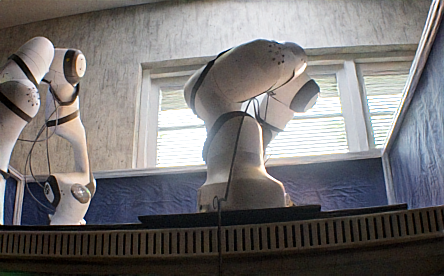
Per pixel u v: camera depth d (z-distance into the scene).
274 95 1.278
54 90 1.392
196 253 0.690
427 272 1.236
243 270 0.710
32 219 2.214
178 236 0.709
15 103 1.003
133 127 2.479
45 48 1.231
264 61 0.904
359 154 2.092
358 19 2.617
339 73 2.608
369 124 2.453
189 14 2.769
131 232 0.719
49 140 2.511
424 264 1.075
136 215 2.151
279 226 0.691
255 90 0.946
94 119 2.531
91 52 2.739
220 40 2.656
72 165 2.426
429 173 1.464
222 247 0.689
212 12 2.754
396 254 0.682
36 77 1.173
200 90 0.987
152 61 2.651
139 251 0.707
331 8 2.671
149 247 0.705
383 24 2.584
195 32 2.702
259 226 0.697
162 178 2.209
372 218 0.674
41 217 2.211
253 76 0.918
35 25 2.914
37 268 0.754
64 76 1.322
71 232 0.731
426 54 1.353
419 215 0.666
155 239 0.712
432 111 1.397
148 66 2.695
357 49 2.573
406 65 2.582
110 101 2.568
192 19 2.748
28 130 2.558
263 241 0.685
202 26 2.716
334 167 2.113
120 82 2.615
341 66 2.626
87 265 0.745
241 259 0.726
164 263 0.740
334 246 0.667
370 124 2.452
